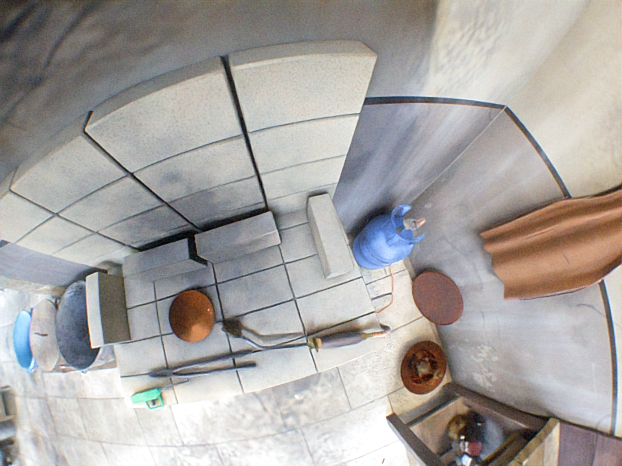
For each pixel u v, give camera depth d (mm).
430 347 1115
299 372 484
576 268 333
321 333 518
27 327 590
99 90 179
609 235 206
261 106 255
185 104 209
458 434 731
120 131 198
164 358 479
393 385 1126
